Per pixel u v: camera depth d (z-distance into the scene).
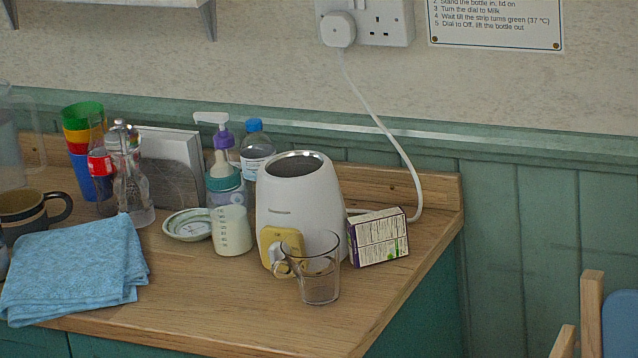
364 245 2.055
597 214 2.111
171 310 2.020
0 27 2.470
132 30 2.345
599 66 2.006
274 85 2.267
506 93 2.090
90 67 2.420
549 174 2.117
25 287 2.067
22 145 2.545
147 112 2.384
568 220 2.137
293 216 2.016
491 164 2.154
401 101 2.175
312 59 2.214
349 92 2.210
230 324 1.967
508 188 2.159
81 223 2.310
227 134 2.233
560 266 2.178
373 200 2.257
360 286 2.021
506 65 2.070
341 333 1.912
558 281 2.192
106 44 2.382
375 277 2.040
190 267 2.131
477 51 2.081
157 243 2.214
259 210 2.052
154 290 2.079
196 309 2.015
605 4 1.962
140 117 2.396
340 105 2.228
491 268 2.236
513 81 2.076
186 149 2.258
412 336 2.096
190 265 2.136
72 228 2.212
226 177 2.098
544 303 2.221
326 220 2.031
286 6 2.192
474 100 2.119
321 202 2.021
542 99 2.068
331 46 2.111
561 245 2.161
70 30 2.404
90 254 2.136
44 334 2.100
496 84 2.091
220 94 2.322
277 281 2.062
